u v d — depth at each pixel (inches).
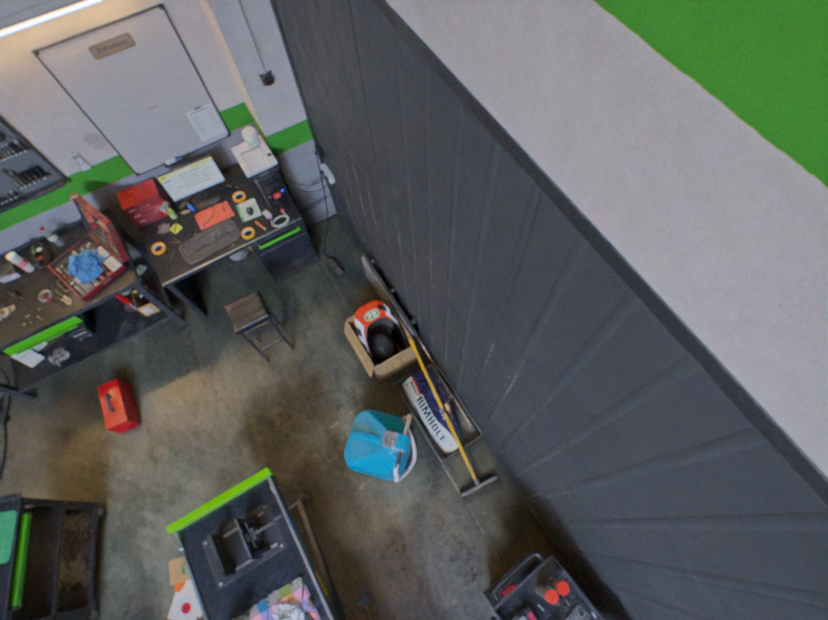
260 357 166.54
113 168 145.37
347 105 100.97
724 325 37.39
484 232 70.02
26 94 117.89
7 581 108.18
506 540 140.65
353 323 158.82
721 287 35.75
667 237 38.10
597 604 127.50
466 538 141.10
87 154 137.75
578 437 77.73
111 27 115.81
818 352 31.22
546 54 39.89
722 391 41.44
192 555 111.65
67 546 136.99
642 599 90.55
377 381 161.99
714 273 35.68
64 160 135.61
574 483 92.25
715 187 31.91
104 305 167.60
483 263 76.83
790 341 32.72
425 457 151.13
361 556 139.67
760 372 36.51
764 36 24.79
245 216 156.26
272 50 124.16
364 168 115.23
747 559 51.26
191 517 113.03
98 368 166.06
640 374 51.81
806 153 25.82
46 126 126.07
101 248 146.01
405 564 138.55
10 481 150.62
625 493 72.26
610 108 36.63
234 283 179.25
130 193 149.75
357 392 160.52
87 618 128.48
